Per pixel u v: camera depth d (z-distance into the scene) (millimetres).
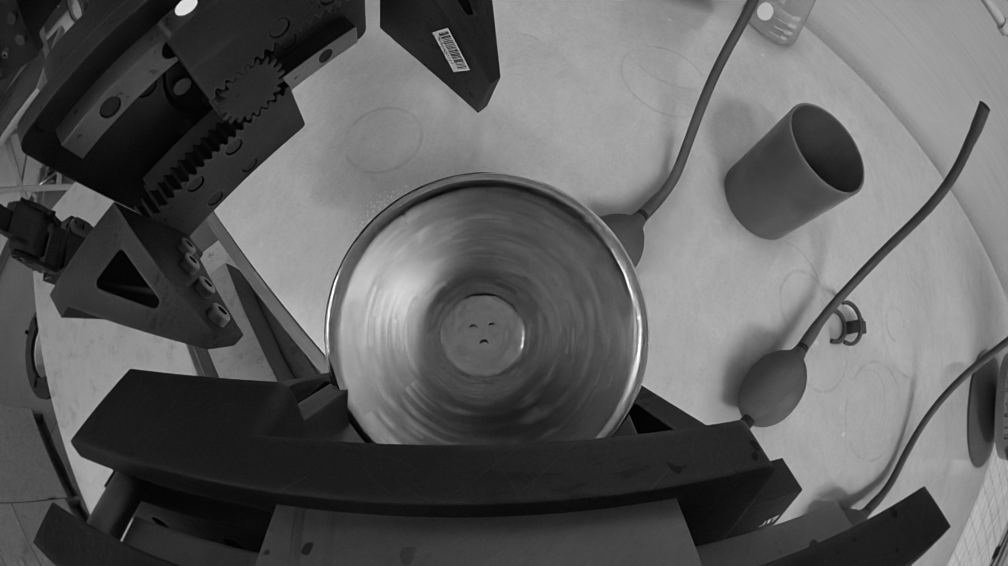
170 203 88
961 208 351
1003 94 192
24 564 306
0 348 914
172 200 88
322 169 306
